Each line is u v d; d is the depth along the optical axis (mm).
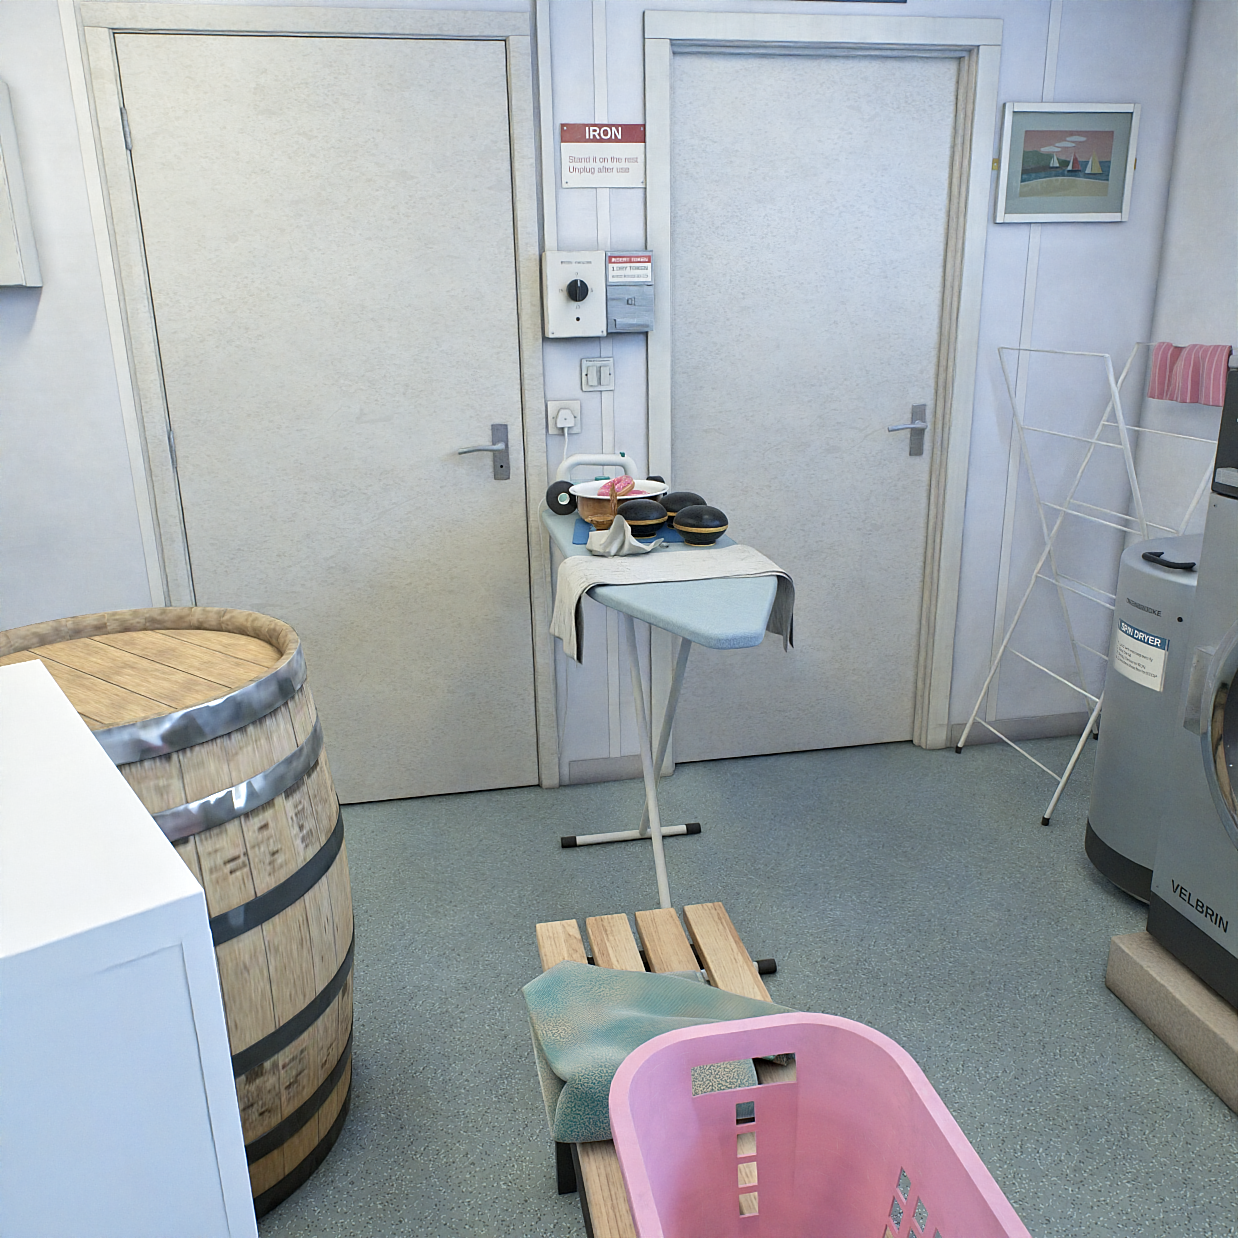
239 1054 1535
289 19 2428
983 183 2829
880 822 2871
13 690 1090
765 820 2896
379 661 2924
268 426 2692
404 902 2539
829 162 2809
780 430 2998
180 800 1420
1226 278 2756
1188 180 2865
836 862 2675
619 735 3117
